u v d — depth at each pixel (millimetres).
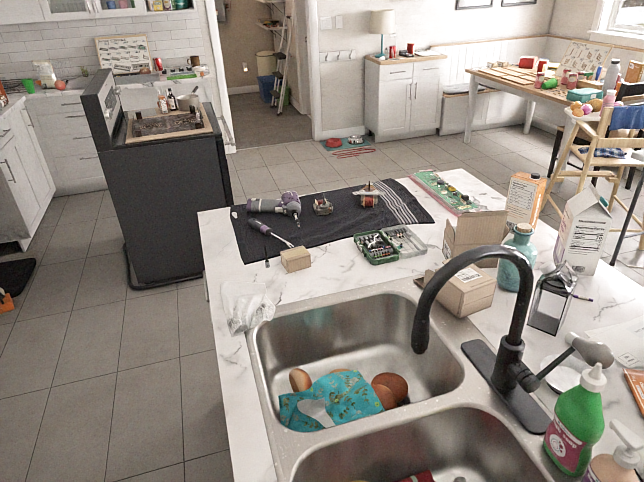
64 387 2203
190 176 2617
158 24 4141
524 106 5214
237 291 1277
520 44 5268
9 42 3889
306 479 870
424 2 4737
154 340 2460
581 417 727
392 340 1329
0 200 3093
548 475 792
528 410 897
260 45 7008
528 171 4183
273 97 6366
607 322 1115
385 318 1298
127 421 2021
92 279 2978
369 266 1362
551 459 816
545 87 3700
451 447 985
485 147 4756
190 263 2895
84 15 3679
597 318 1128
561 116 4815
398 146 4889
